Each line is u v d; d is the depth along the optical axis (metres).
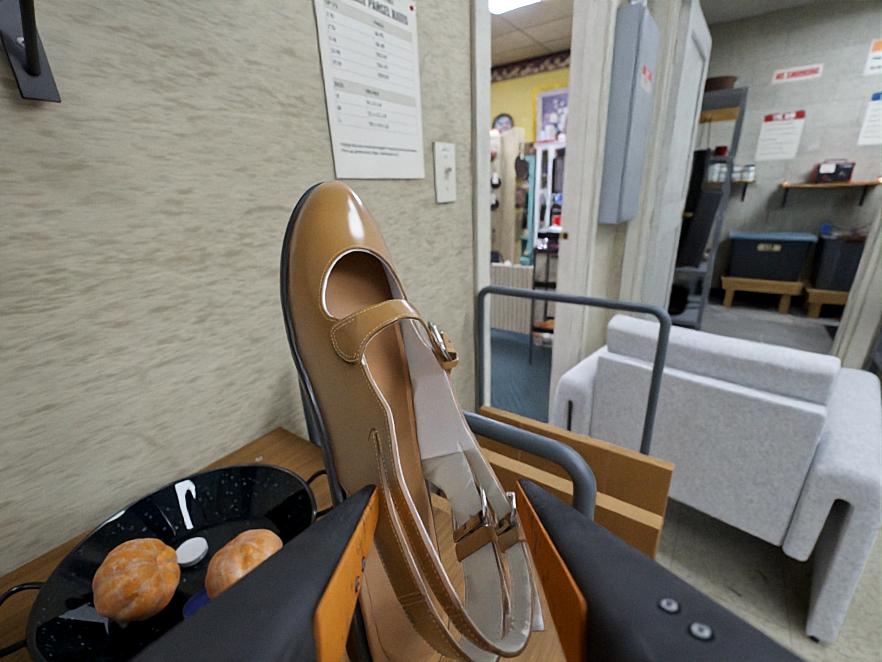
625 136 1.599
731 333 3.264
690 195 2.960
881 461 0.941
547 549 0.107
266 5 0.472
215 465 0.492
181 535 0.382
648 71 1.651
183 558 0.355
